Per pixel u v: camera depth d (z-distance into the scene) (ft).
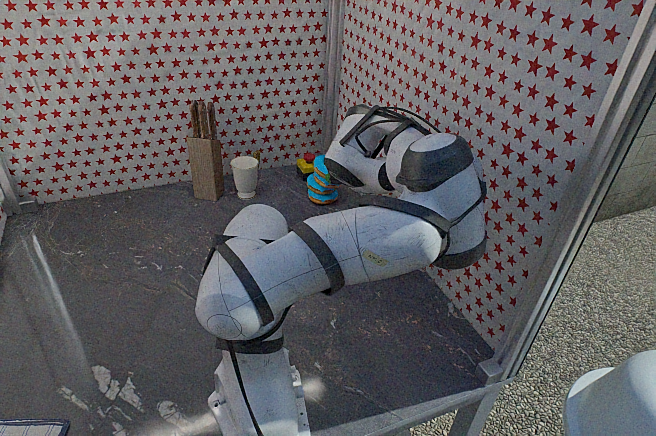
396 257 1.987
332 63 4.763
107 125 4.354
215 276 2.050
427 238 1.968
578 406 4.170
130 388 2.945
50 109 4.083
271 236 2.328
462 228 2.172
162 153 4.727
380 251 1.984
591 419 3.913
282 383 2.676
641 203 10.066
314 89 4.995
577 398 4.247
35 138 4.170
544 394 6.237
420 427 5.754
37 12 3.650
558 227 2.443
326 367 3.154
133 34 4.005
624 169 8.992
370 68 4.241
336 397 2.971
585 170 2.240
